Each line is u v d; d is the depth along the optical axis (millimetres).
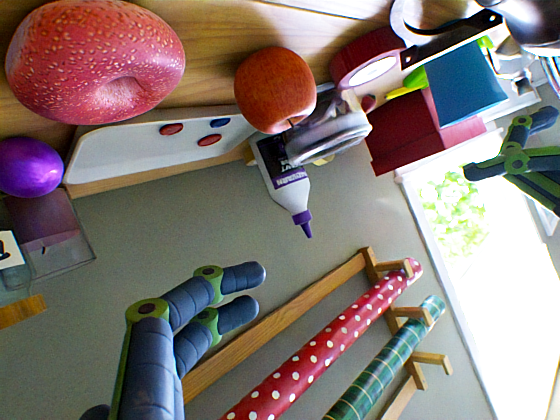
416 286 884
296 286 626
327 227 720
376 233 828
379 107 638
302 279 640
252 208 605
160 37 152
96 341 407
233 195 586
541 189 259
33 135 227
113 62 142
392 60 307
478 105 321
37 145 215
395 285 663
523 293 1288
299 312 598
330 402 610
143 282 457
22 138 214
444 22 332
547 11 192
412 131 602
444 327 922
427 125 577
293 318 587
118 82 190
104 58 138
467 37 249
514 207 1669
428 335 863
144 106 205
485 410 952
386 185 912
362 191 834
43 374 368
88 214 435
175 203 514
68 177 303
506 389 1007
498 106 1535
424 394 792
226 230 560
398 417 716
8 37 140
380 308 614
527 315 1266
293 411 557
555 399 1188
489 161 248
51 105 153
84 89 151
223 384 493
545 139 2248
